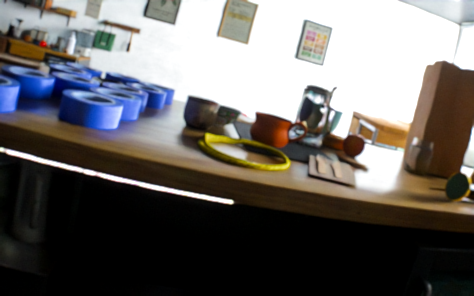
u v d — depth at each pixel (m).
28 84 0.680
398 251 0.753
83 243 0.817
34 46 3.152
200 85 4.013
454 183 0.825
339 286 0.937
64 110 0.621
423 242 0.729
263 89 4.198
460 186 0.805
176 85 3.946
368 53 4.507
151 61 3.861
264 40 4.166
